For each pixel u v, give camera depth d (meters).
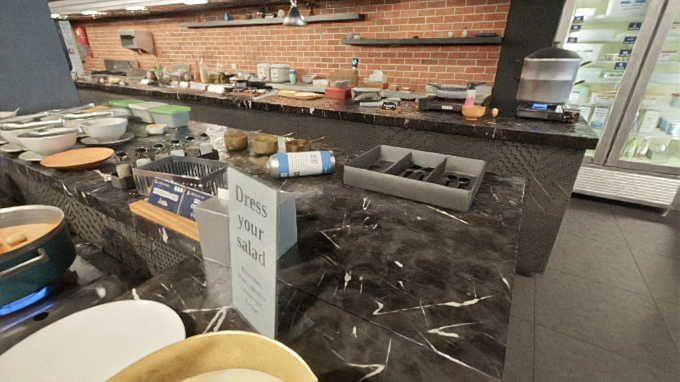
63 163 0.964
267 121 2.685
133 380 0.254
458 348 0.381
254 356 0.290
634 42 2.486
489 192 0.813
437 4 3.742
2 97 1.356
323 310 0.435
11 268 0.554
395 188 0.776
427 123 1.954
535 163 1.752
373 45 4.304
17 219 0.741
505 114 2.165
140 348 0.370
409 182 0.750
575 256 2.242
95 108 1.568
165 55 6.650
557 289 1.925
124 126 1.206
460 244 0.589
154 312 0.407
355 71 4.312
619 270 2.102
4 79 1.350
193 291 0.467
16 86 1.385
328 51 4.682
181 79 3.596
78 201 0.838
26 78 1.407
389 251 0.566
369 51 4.361
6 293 0.589
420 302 0.450
